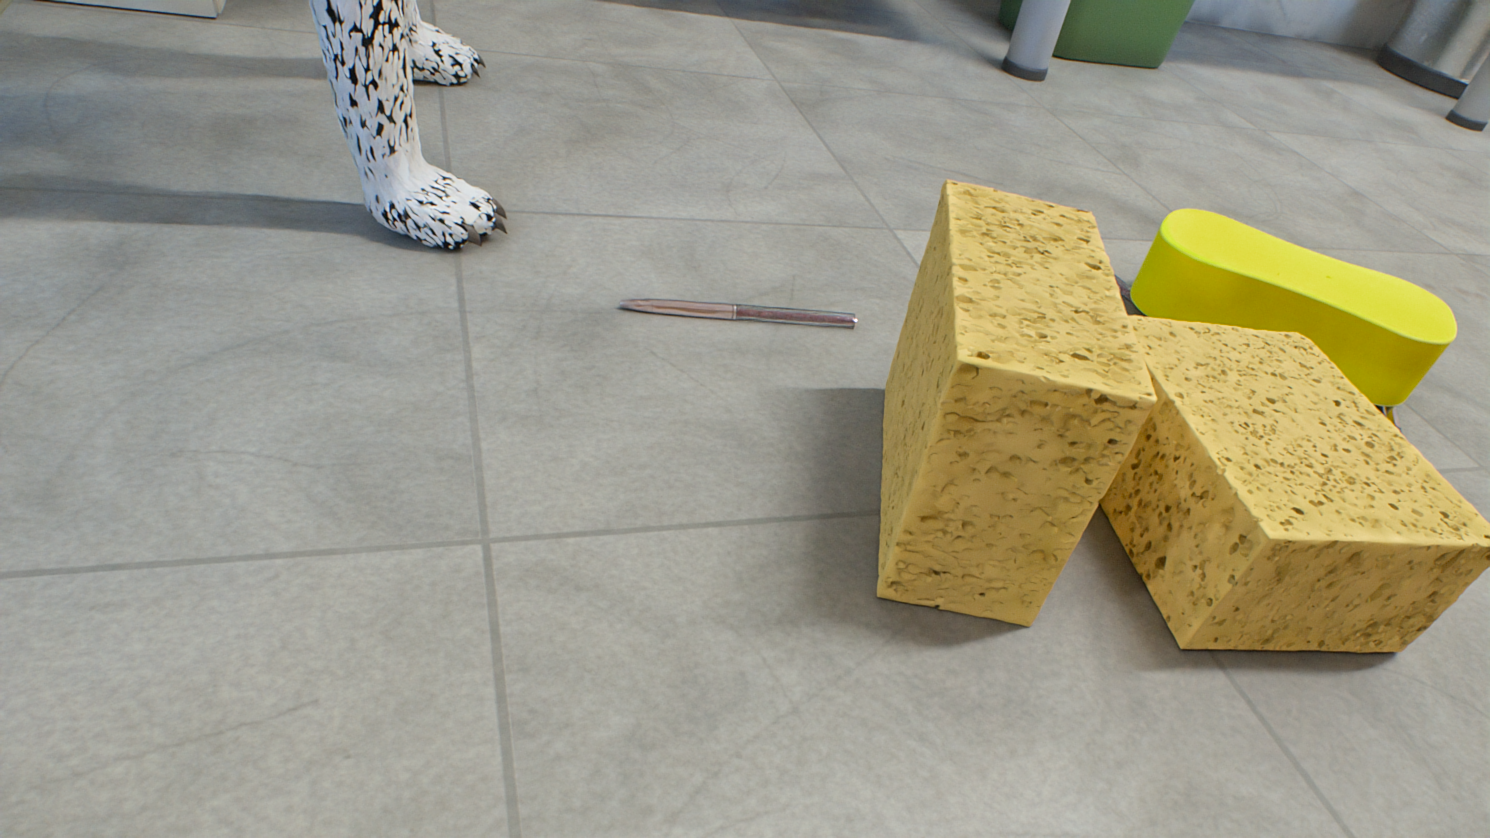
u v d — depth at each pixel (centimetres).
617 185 62.6
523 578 35.7
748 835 29.7
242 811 27.1
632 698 32.6
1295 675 40.1
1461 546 36.6
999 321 32.5
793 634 36.3
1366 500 37.7
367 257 50.1
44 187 49.1
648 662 33.9
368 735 29.7
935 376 33.9
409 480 38.4
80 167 51.2
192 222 49.3
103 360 40.1
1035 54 99.8
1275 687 39.3
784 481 43.0
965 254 36.0
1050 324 33.0
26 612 30.5
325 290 47.1
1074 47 110.2
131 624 31.0
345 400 41.3
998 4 126.9
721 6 99.6
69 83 58.1
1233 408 41.1
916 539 35.9
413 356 44.6
